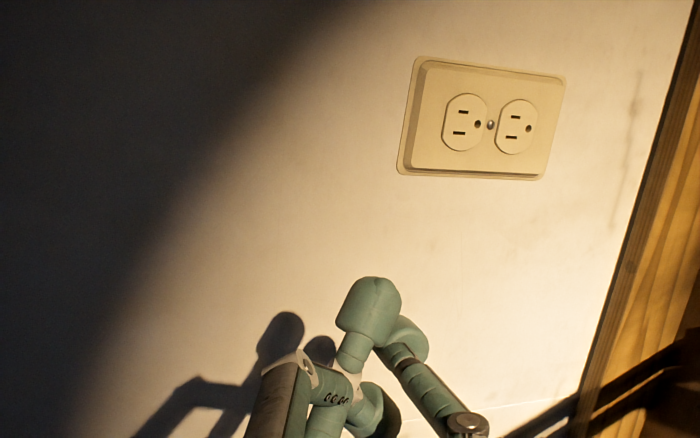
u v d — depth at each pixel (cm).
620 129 41.8
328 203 35.0
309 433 22.2
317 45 31.5
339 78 32.6
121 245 31.2
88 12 26.9
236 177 32.3
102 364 33.1
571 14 36.9
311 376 19.7
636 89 41.1
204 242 32.9
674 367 49.2
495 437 48.2
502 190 39.6
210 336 35.1
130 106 29.0
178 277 33.1
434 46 34.1
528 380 47.3
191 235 32.5
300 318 37.1
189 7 28.5
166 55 28.8
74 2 26.5
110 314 32.3
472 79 35.0
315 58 31.7
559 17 36.6
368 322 24.1
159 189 31.0
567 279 45.0
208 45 29.4
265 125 31.9
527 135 37.8
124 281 32.0
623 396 49.2
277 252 34.9
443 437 20.7
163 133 30.1
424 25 33.4
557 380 48.7
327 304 37.5
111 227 30.7
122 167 29.9
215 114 30.7
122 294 32.2
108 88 28.3
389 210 36.8
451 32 34.2
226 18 29.3
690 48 40.4
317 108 32.7
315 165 33.9
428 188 37.3
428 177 37.0
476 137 36.4
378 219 36.7
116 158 29.6
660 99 42.2
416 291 39.8
